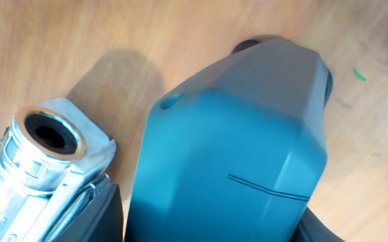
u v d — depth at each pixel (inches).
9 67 9.63
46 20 8.70
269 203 2.90
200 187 2.97
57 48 8.98
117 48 8.58
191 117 2.80
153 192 3.32
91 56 8.85
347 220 9.29
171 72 8.53
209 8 7.61
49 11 8.58
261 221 2.98
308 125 2.82
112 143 9.74
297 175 2.80
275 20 7.40
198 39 7.99
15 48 9.30
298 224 3.30
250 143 2.74
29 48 9.19
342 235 9.56
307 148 2.74
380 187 8.62
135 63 8.65
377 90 7.57
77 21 8.51
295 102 3.02
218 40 7.89
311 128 2.85
